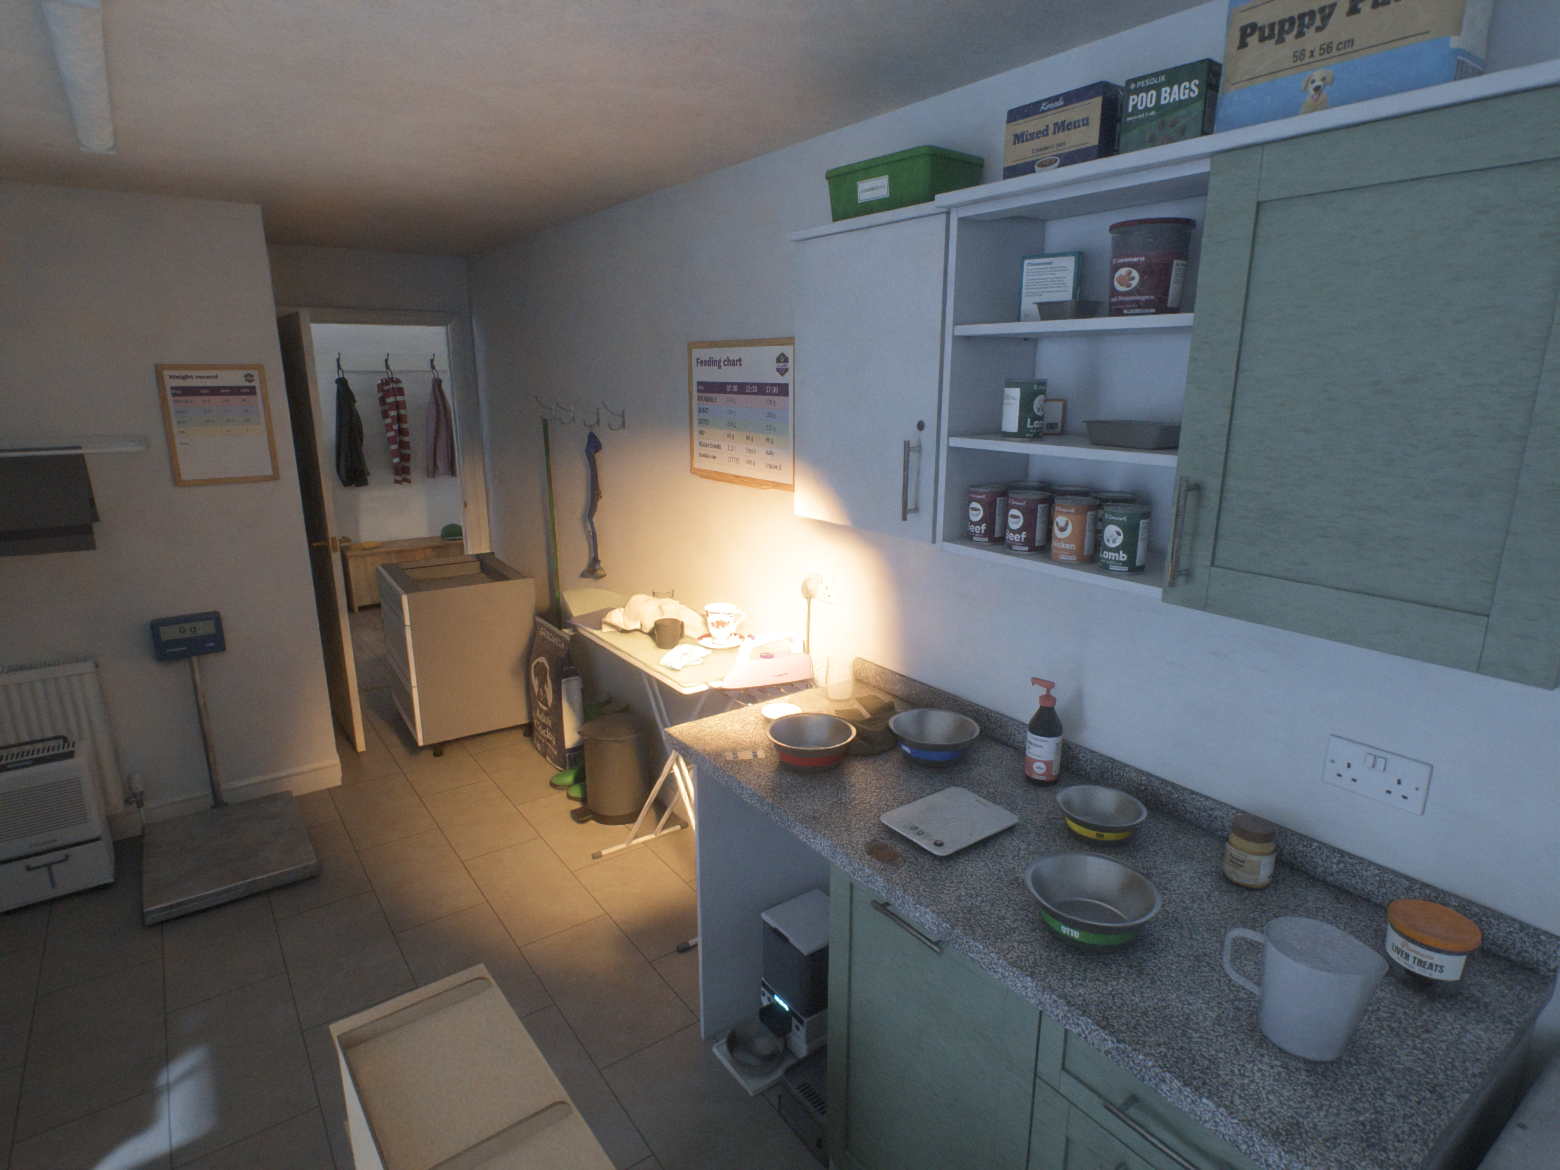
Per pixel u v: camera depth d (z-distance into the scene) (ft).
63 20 4.637
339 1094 7.043
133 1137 6.649
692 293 9.358
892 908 5.039
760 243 8.241
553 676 12.375
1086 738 6.025
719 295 8.939
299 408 12.961
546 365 12.999
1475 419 3.259
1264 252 3.773
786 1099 6.703
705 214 8.930
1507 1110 4.165
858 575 7.778
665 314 9.895
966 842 5.076
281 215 11.156
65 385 9.723
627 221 10.303
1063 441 5.129
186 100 6.384
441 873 10.131
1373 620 3.615
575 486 12.772
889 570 7.431
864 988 5.430
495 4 4.704
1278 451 3.847
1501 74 3.007
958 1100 4.848
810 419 6.697
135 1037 7.644
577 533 12.974
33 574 9.891
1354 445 3.600
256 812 10.999
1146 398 5.235
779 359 8.213
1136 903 4.414
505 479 15.302
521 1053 4.549
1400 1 3.430
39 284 9.428
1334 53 3.640
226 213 10.263
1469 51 3.388
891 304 5.806
